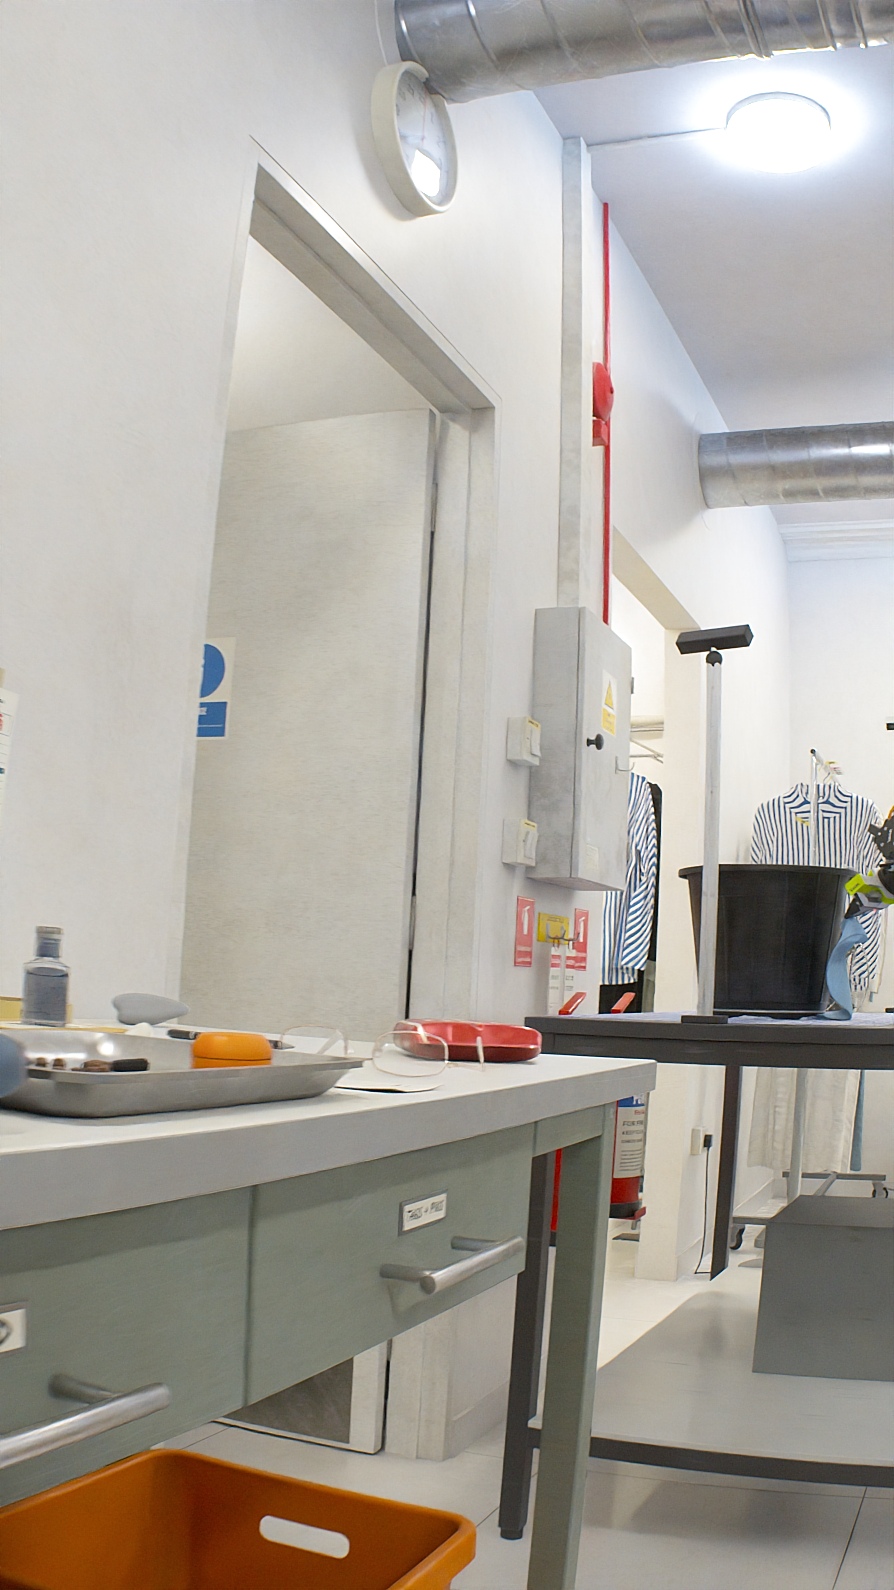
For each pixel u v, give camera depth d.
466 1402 2.408
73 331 1.424
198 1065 0.701
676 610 4.113
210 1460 1.267
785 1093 4.688
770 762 5.483
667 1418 1.952
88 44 1.417
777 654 5.729
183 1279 0.580
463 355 2.478
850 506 5.574
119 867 1.503
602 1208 1.192
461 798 2.518
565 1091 0.990
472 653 2.559
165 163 1.578
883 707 5.843
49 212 1.374
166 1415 0.559
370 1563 1.166
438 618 2.601
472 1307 2.439
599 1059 1.228
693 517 4.249
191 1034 1.180
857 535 5.841
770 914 2.248
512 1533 1.920
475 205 2.563
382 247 2.161
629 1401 2.050
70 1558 1.113
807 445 4.189
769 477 4.257
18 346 1.339
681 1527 1.960
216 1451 2.277
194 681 1.651
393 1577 1.152
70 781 1.427
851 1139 4.570
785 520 5.829
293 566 2.688
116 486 1.505
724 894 2.288
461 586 2.578
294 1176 0.677
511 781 2.654
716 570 4.555
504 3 2.124
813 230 3.440
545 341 2.930
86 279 1.442
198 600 1.661
